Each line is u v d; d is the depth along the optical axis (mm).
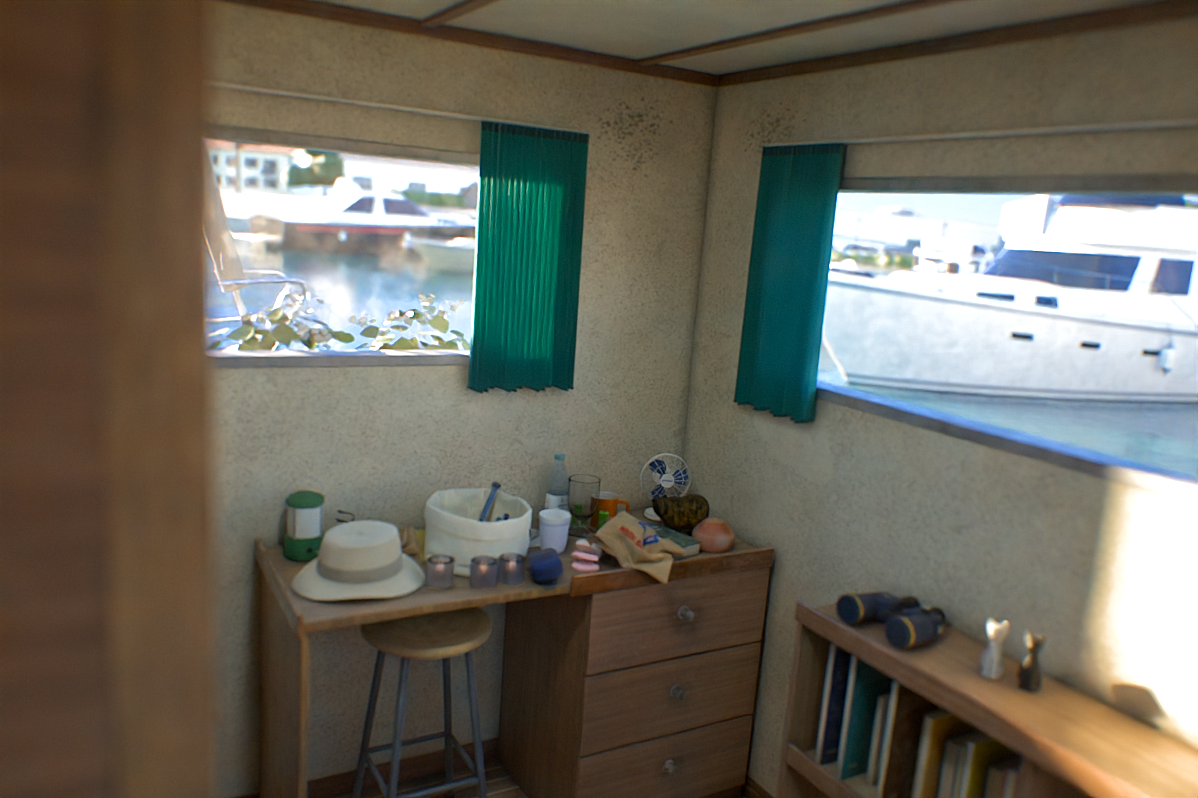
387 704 2598
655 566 2329
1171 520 1637
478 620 2324
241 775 2428
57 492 623
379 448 2432
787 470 2510
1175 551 1633
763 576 2544
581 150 2498
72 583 639
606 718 2371
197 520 668
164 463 649
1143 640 1687
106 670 661
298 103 2161
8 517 611
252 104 2113
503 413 2591
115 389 625
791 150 2388
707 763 2585
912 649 1922
